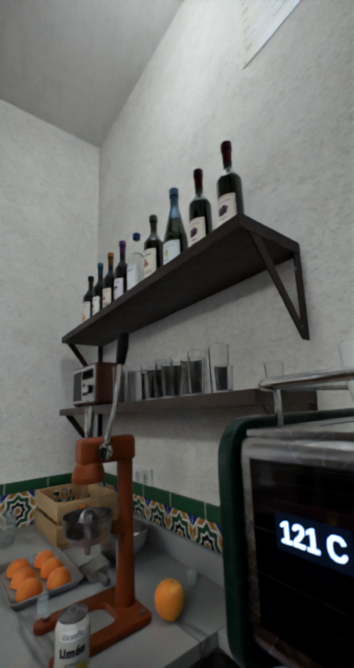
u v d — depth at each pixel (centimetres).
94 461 80.0
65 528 74.7
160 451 126.2
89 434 82.3
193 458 109.6
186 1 137.1
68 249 188.2
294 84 87.2
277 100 91.7
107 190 195.6
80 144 205.5
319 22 82.4
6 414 153.7
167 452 122.3
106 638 69.1
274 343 86.1
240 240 73.1
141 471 134.6
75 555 114.2
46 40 151.5
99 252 197.9
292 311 74.6
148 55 159.6
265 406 62.4
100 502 131.1
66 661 56.5
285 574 19.4
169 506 115.8
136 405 97.0
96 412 121.7
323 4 81.9
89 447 79.8
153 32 150.1
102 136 205.1
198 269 87.4
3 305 161.0
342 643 16.6
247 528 22.2
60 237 186.3
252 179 97.3
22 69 163.5
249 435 24.0
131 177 168.7
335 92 77.1
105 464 166.6
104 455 79.2
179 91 136.1
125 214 171.1
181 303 114.7
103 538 76.0
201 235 92.5
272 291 88.0
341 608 16.7
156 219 120.3
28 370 163.3
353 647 16.1
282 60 91.3
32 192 180.2
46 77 167.7
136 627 73.2
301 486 19.0
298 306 80.9
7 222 168.9
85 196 201.4
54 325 175.5
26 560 104.6
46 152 189.7
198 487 106.3
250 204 97.2
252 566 21.6
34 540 130.2
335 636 16.8
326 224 76.3
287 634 19.0
